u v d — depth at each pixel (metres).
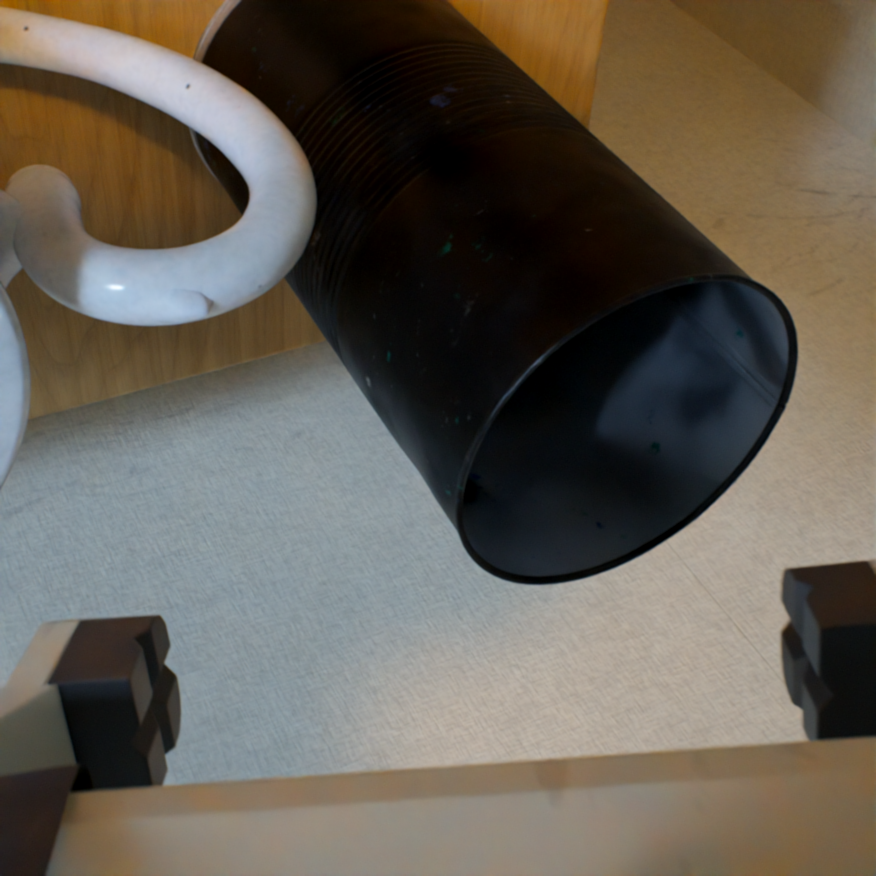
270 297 0.503
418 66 0.361
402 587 0.725
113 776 0.148
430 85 0.354
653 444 0.378
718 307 0.358
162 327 0.488
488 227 0.313
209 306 0.257
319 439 0.809
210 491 0.771
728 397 0.362
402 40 0.371
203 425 0.813
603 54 1.215
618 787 0.103
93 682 0.144
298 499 0.770
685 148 1.096
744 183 1.060
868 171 1.085
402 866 0.097
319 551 0.741
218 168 0.419
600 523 0.369
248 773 0.632
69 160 0.425
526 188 0.319
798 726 0.671
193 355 0.504
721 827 0.098
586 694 0.678
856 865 0.093
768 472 0.810
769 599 0.733
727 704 0.678
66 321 0.466
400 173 0.337
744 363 0.355
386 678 0.679
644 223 0.310
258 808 0.105
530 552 0.356
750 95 1.172
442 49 0.370
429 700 0.670
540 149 0.331
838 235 1.011
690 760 0.107
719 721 0.670
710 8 1.255
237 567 0.729
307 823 0.103
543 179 0.321
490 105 0.346
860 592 0.146
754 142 1.110
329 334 0.367
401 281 0.323
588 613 0.718
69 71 0.331
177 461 0.788
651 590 0.733
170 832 0.103
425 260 0.319
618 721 0.667
